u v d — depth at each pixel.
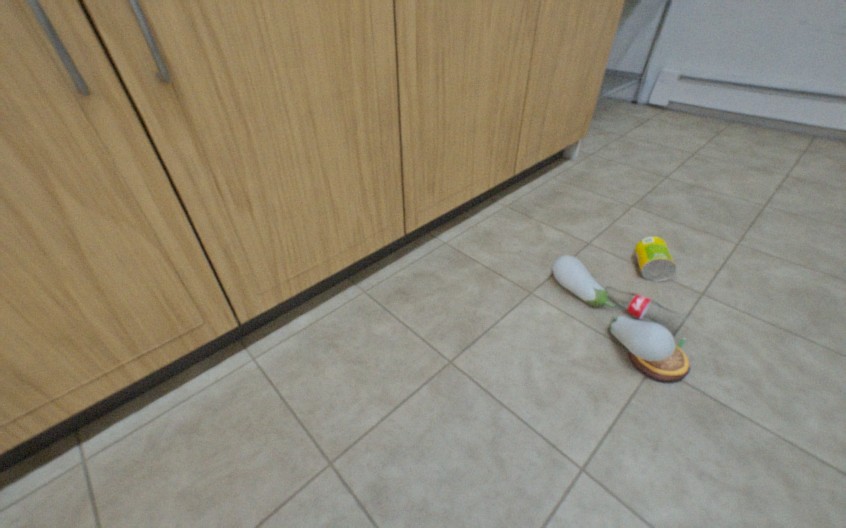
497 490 0.617
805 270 1.021
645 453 0.659
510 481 0.627
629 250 1.102
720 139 1.718
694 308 0.921
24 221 0.473
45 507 0.616
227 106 0.566
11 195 0.455
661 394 0.745
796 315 0.899
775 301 0.935
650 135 1.775
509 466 0.645
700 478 0.628
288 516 0.594
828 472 0.636
